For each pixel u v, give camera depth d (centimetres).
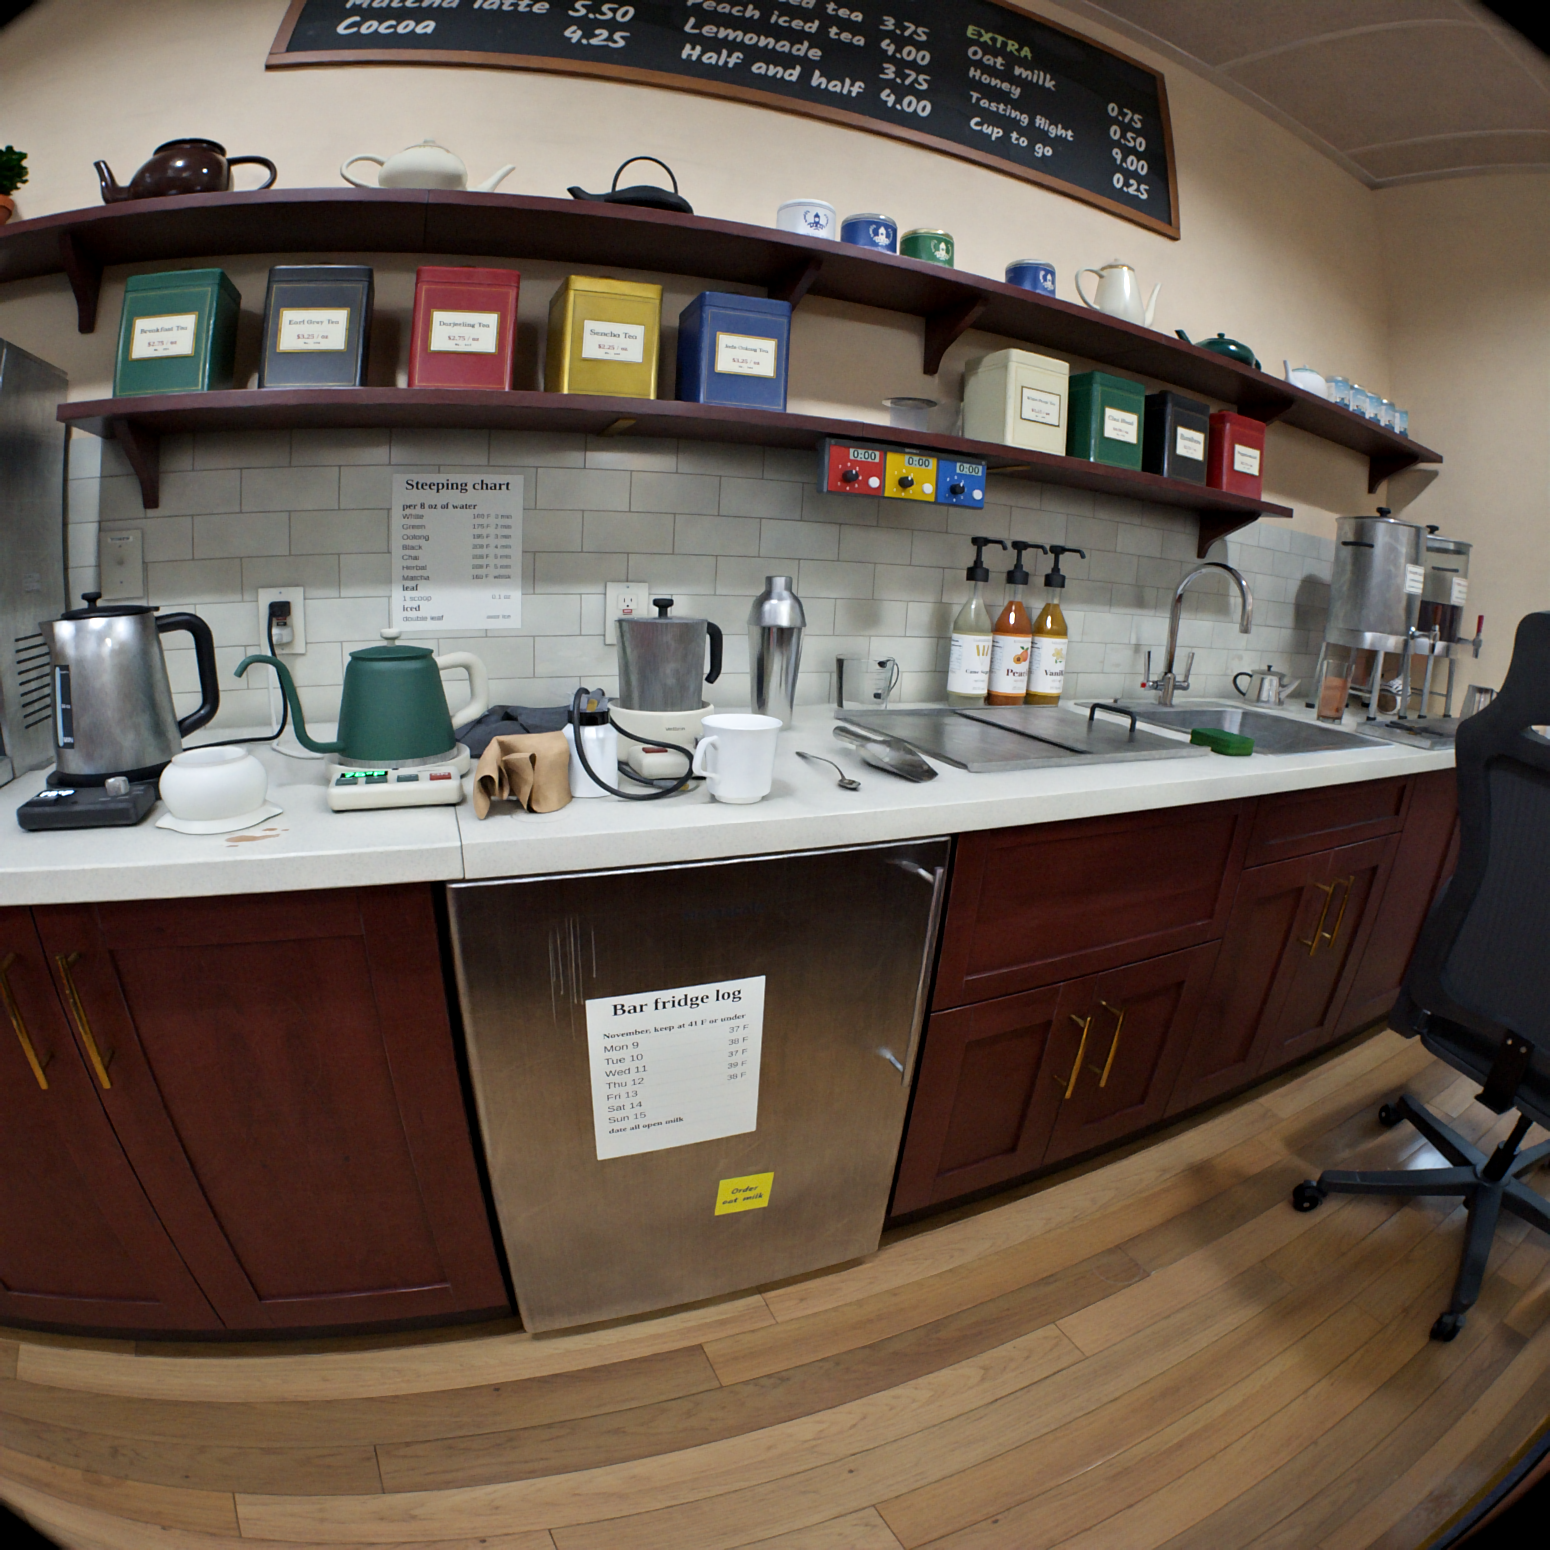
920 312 134.9
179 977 68.6
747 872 86.6
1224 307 163.8
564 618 130.6
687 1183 97.0
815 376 134.5
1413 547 159.5
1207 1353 92.7
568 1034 84.3
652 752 94.6
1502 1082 92.0
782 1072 96.8
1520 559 169.5
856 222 115.6
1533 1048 86.5
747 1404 89.9
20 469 77.7
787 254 109.8
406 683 85.8
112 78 69.9
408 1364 90.4
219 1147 74.2
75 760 71.9
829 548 144.0
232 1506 55.9
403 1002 77.4
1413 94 110.4
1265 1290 103.8
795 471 137.5
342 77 88.3
